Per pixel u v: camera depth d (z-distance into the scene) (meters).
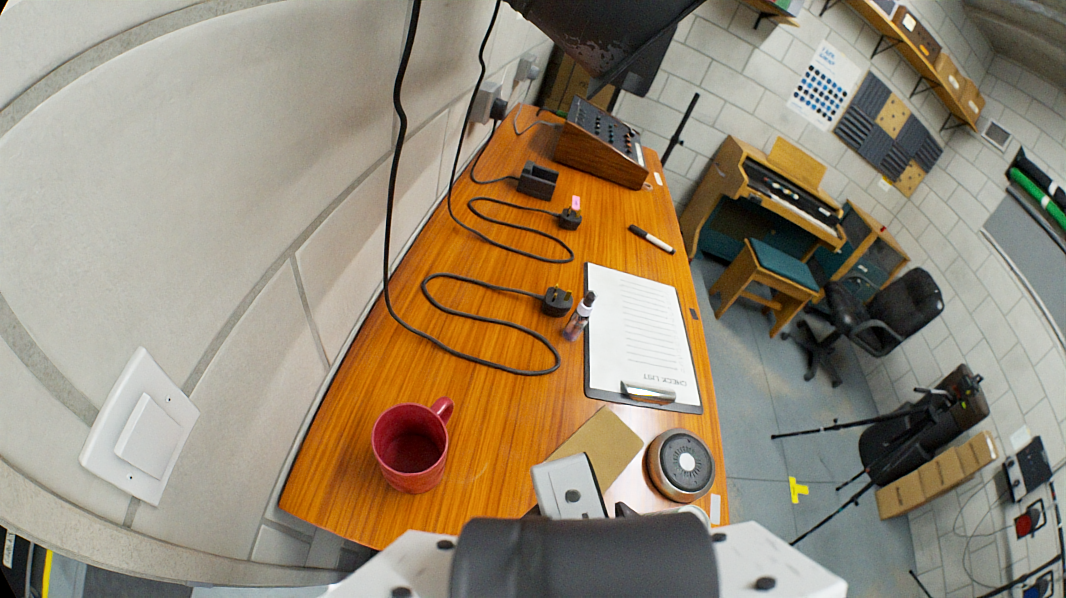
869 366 2.447
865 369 2.483
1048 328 0.817
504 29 0.737
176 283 0.148
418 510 0.365
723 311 2.236
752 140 2.330
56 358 0.053
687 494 0.457
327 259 0.363
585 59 0.225
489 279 0.655
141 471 0.107
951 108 1.555
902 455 0.992
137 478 0.102
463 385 0.500
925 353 1.896
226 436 0.219
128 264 0.104
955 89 1.325
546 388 0.539
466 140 0.834
